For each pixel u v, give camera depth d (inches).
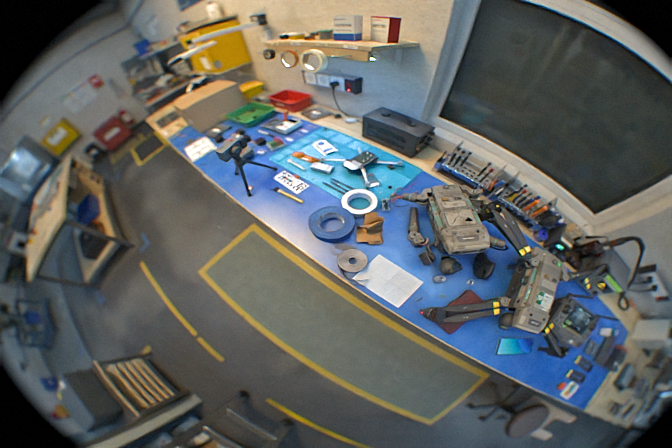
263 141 34.27
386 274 25.79
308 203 29.87
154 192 67.75
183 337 46.19
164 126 42.16
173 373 40.32
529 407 23.51
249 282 53.92
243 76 42.90
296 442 32.47
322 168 31.17
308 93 38.90
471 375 42.12
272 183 31.44
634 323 18.61
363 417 37.74
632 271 18.79
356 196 29.55
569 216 25.36
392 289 25.03
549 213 22.61
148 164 75.59
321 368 44.58
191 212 63.22
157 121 44.38
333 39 16.27
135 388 25.59
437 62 18.40
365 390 41.74
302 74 33.34
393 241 27.54
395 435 34.12
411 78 23.32
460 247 18.38
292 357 45.82
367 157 30.97
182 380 39.63
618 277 18.59
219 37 22.54
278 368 44.29
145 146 82.66
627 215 16.98
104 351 38.85
